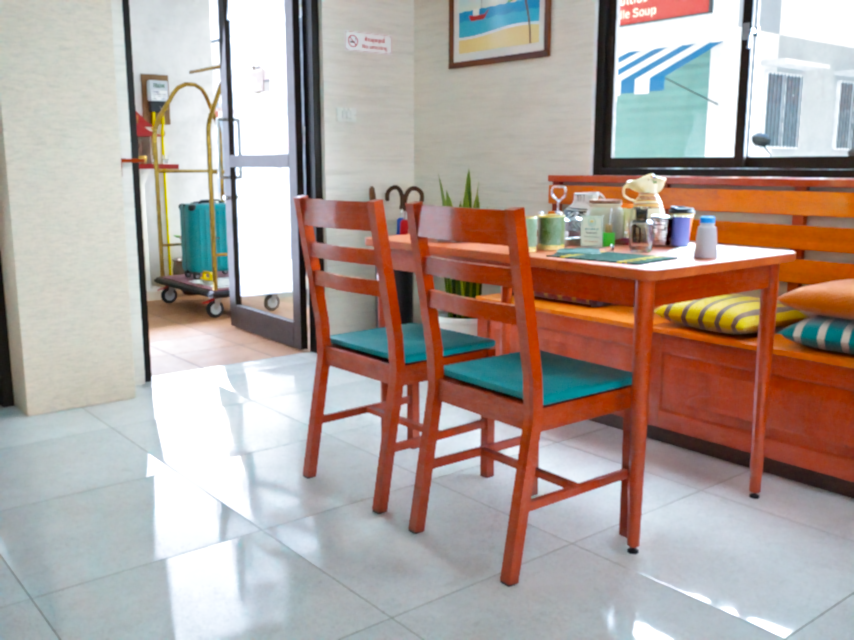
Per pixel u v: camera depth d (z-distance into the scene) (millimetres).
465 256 2520
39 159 3309
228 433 3203
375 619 1893
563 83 3833
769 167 3170
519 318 1960
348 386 3883
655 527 2375
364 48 4414
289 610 1931
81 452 2991
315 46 4271
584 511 2484
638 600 1976
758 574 2102
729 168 3297
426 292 2231
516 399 2098
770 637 1822
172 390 3813
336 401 3637
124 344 3623
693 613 1919
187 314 5748
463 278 2065
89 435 3179
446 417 3408
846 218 2928
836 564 2155
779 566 2144
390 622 1881
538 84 3949
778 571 2118
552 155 3932
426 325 2266
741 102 3217
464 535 2323
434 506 2519
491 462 2746
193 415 3433
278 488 2659
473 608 1940
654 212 2667
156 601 1971
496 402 2119
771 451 2719
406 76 4612
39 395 3432
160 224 6128
